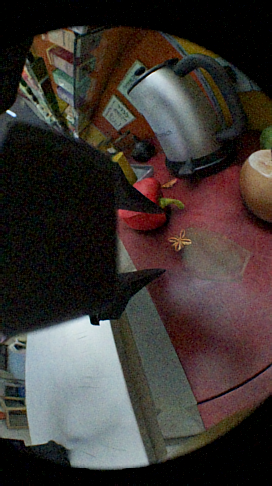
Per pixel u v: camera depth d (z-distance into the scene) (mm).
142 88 87
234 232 98
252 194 60
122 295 95
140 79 73
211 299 93
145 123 396
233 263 88
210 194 142
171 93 77
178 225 167
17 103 1024
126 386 82
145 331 601
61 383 130
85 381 112
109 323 146
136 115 379
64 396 109
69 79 170
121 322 164
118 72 172
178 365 372
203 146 124
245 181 64
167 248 164
